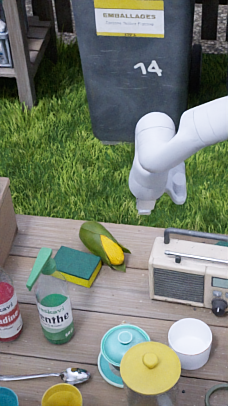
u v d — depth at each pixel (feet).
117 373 5.213
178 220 9.564
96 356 5.342
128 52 9.452
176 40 9.226
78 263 5.782
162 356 4.568
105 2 8.981
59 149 10.670
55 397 4.862
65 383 4.811
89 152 10.593
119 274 5.825
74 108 11.182
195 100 11.152
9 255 6.037
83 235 5.919
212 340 5.377
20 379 5.232
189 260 5.332
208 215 9.666
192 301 5.543
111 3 8.979
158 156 4.479
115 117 10.250
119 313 5.583
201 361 5.174
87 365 5.298
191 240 6.016
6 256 5.960
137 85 9.804
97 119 10.326
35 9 12.056
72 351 5.381
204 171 10.210
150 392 4.420
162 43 9.284
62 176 10.274
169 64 9.494
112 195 10.002
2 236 5.817
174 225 9.478
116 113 10.196
